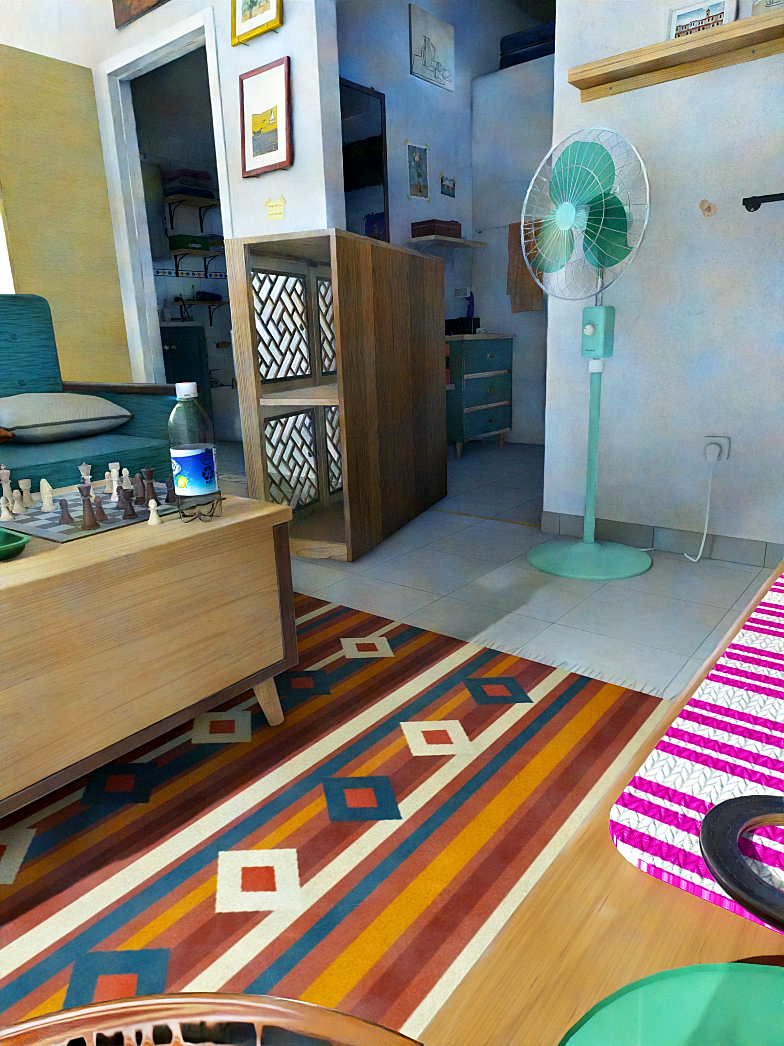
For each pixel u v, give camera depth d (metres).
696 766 0.231
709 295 1.983
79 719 0.952
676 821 0.206
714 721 0.257
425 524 2.656
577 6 2.029
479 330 4.113
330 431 3.068
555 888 0.188
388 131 3.664
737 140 1.855
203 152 4.954
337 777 1.138
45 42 3.758
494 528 2.568
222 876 0.936
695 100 1.895
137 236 3.714
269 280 2.315
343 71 3.358
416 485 2.735
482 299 4.452
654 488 2.211
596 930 0.174
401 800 1.076
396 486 2.538
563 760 1.161
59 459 1.782
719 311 1.977
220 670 1.136
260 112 2.868
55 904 0.899
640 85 1.959
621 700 1.342
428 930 0.839
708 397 2.048
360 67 3.442
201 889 0.915
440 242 3.949
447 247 4.188
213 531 1.072
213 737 1.267
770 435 1.967
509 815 1.034
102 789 1.130
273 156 2.860
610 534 2.336
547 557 2.147
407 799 1.078
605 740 1.214
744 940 0.170
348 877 0.926
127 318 3.867
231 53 2.925
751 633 0.329
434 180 4.024
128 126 3.587
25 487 1.240
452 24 3.951
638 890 0.186
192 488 1.082
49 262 3.524
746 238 1.893
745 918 0.176
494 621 1.741
